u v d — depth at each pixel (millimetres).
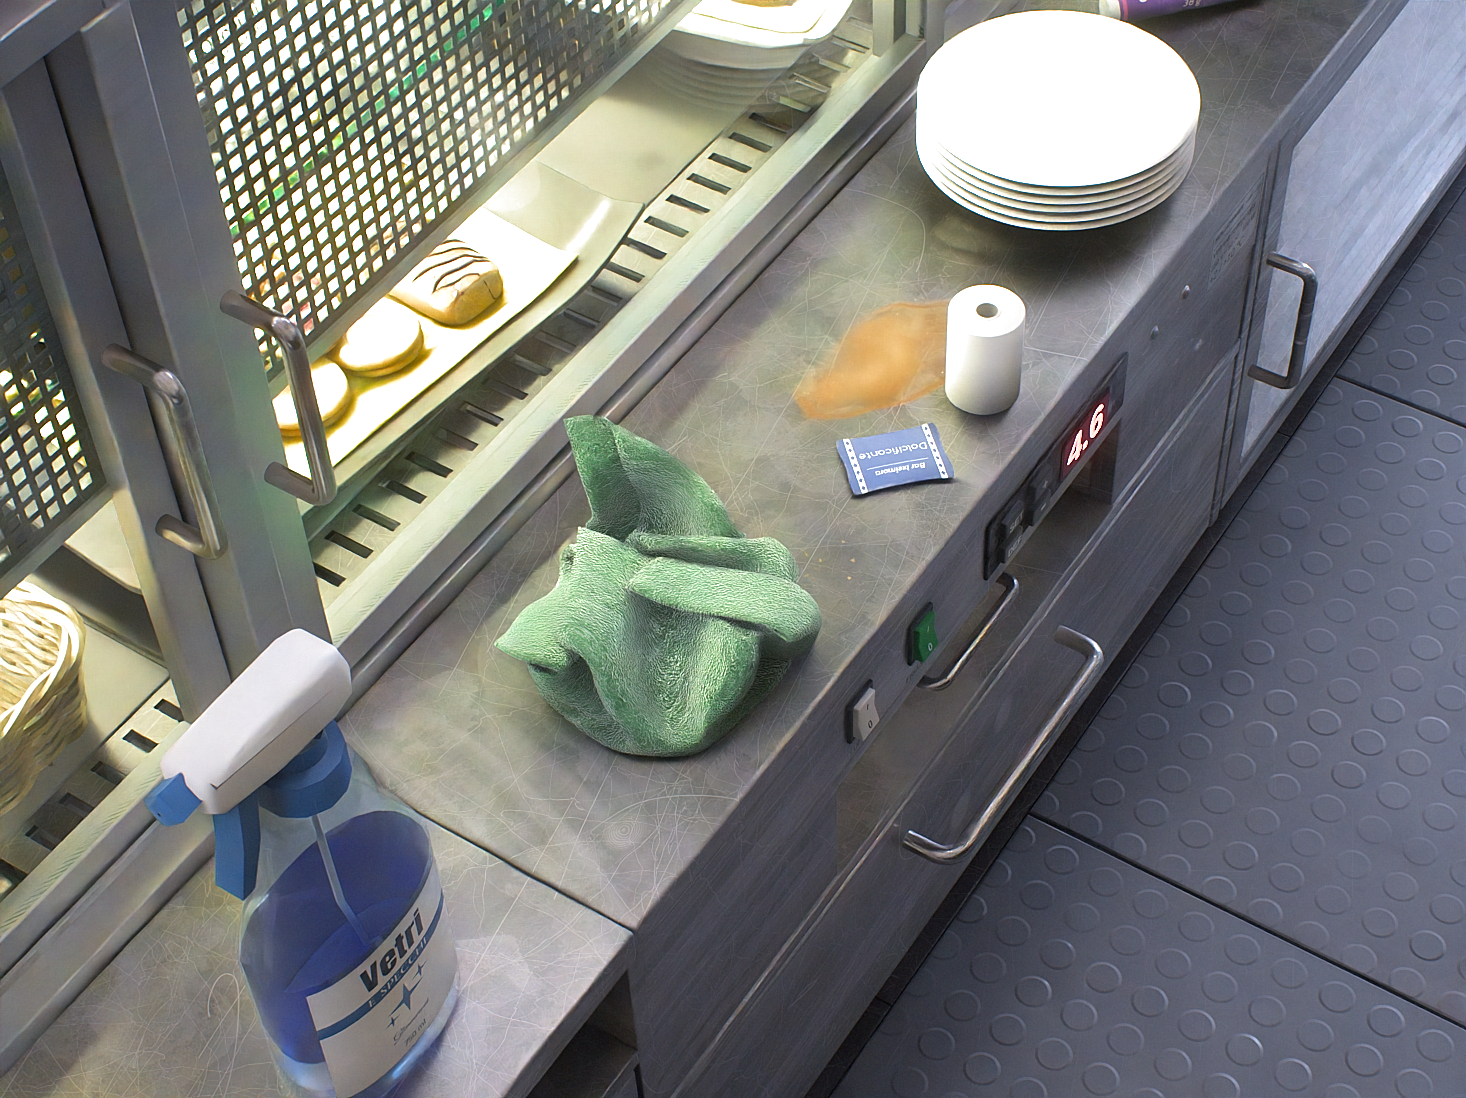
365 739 1185
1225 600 1809
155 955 1108
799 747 1193
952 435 1305
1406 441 1909
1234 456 1713
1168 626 1795
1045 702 1550
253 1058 1071
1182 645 1783
